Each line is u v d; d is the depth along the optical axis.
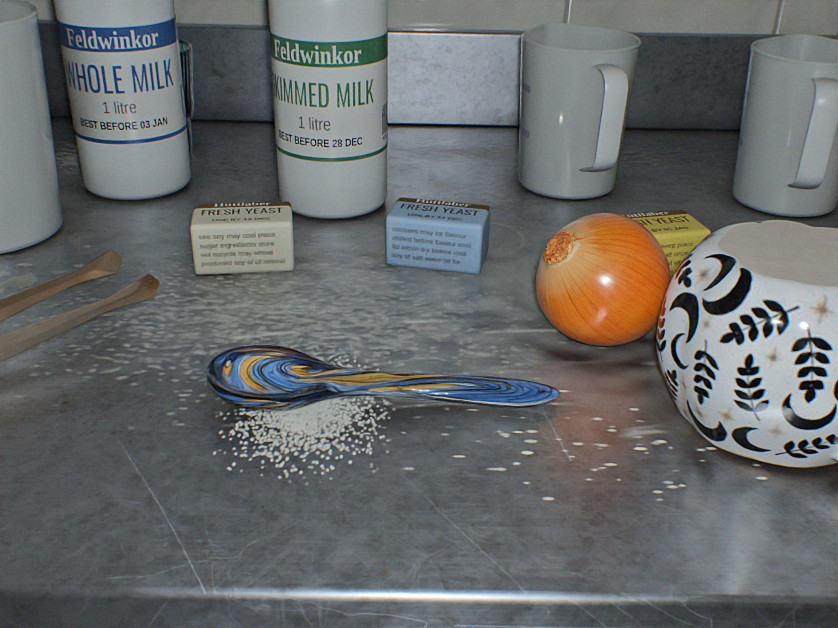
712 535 0.401
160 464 0.437
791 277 0.414
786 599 0.370
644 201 0.751
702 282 0.437
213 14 0.895
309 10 0.630
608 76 0.676
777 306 0.406
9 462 0.437
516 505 0.416
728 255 0.436
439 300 0.591
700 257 0.444
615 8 0.892
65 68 0.698
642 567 0.383
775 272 0.419
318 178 0.685
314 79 0.651
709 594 0.371
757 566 0.385
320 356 0.527
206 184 0.766
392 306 0.582
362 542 0.393
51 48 0.888
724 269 0.429
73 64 0.685
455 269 0.624
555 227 0.700
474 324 0.564
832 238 0.454
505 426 0.470
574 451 0.452
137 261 0.633
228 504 0.413
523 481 0.431
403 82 0.902
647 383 0.508
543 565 0.383
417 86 0.904
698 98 0.909
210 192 0.750
